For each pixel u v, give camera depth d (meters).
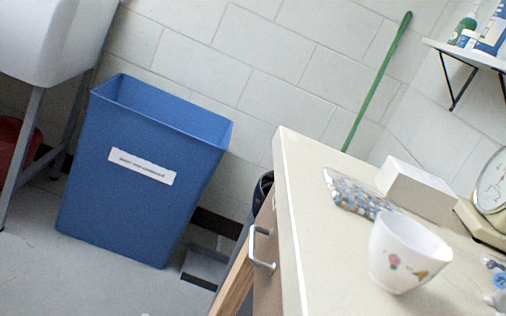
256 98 2.033
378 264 0.482
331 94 2.024
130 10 1.915
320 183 0.711
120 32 1.945
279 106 2.044
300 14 1.913
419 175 0.796
